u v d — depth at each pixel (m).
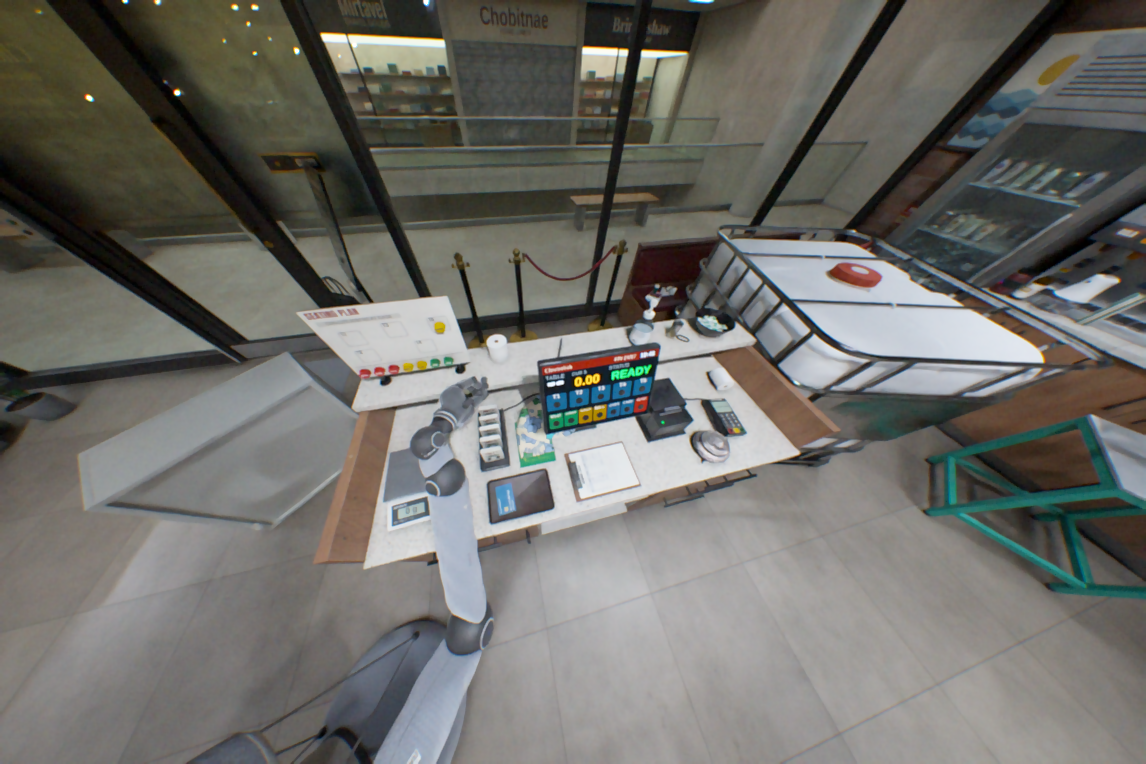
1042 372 1.540
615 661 1.152
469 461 0.846
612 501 0.774
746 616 1.259
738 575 1.363
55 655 1.132
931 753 1.008
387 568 1.354
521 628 1.216
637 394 0.709
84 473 0.942
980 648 1.202
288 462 1.366
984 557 1.437
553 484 0.803
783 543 1.463
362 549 0.667
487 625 0.596
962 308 1.089
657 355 0.654
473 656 0.555
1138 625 1.264
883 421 1.180
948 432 1.949
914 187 2.301
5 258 3.159
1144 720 1.072
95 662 1.121
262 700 1.062
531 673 1.124
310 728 1.019
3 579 1.296
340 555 0.591
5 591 1.266
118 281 1.629
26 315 2.667
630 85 1.453
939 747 1.018
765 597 1.307
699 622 1.241
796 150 2.000
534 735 1.018
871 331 0.983
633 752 0.997
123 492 0.916
